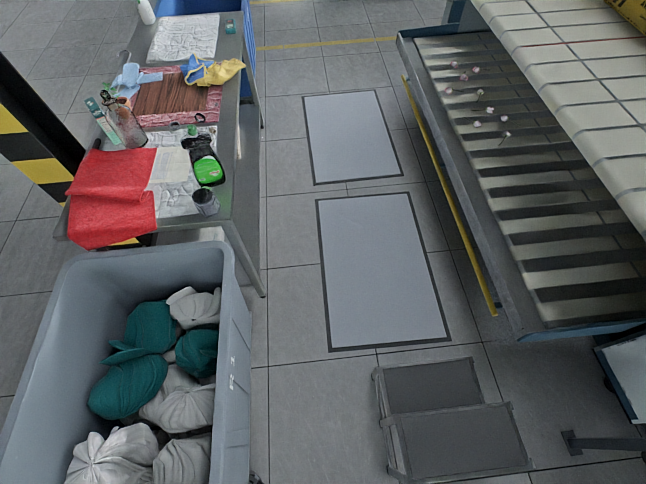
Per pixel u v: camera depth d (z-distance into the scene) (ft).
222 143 4.683
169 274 4.417
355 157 8.368
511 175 6.242
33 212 7.694
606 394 5.421
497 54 8.400
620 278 5.086
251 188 6.988
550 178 6.181
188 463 3.543
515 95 7.508
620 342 4.990
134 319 4.441
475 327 6.053
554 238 5.500
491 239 5.537
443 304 6.298
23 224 7.517
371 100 9.569
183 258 4.142
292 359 5.822
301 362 5.799
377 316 6.170
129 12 12.820
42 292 6.619
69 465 3.388
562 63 4.997
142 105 5.165
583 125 4.260
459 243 7.002
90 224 3.949
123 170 4.419
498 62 8.226
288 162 8.368
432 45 8.704
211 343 4.232
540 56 5.109
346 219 7.358
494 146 6.660
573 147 6.608
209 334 4.284
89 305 4.138
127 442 3.511
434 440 3.962
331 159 8.349
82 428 3.783
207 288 4.840
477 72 7.974
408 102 9.531
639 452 4.996
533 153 6.533
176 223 3.962
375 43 11.248
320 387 5.573
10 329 6.222
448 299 6.349
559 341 5.880
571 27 5.541
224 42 6.123
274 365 5.782
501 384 5.535
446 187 7.097
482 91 7.454
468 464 3.830
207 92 5.306
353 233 7.157
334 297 6.388
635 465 4.912
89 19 12.603
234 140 4.712
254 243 6.262
